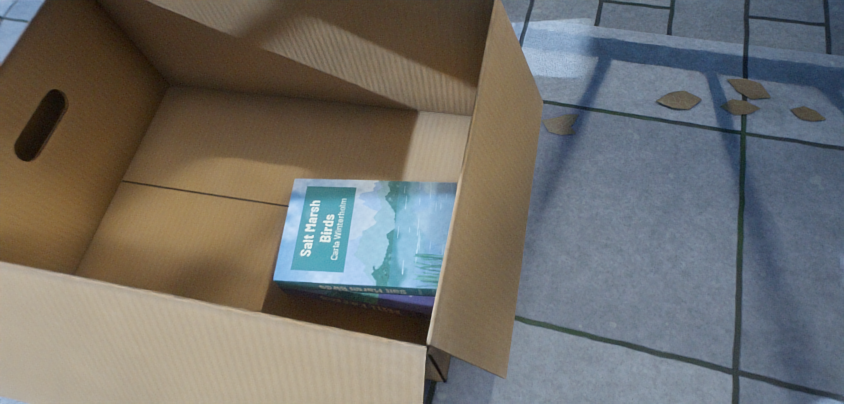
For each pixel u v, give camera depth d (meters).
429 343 0.336
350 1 0.513
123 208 0.655
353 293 0.536
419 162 0.633
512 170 0.487
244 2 0.546
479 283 0.411
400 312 0.536
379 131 0.660
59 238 0.594
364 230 0.531
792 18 0.669
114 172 0.661
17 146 0.552
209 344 0.381
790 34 0.658
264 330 0.354
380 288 0.509
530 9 0.728
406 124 0.660
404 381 0.349
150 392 0.447
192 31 0.611
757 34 0.664
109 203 0.660
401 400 0.363
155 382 0.435
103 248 0.633
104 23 0.612
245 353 0.376
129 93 0.665
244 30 0.589
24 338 0.447
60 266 0.601
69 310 0.401
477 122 0.413
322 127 0.674
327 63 0.616
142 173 0.676
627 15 0.703
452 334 0.364
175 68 0.696
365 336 0.333
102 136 0.633
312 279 0.514
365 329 0.551
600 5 0.717
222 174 0.661
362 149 0.651
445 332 0.354
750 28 0.670
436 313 0.345
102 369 0.444
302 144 0.666
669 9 0.699
